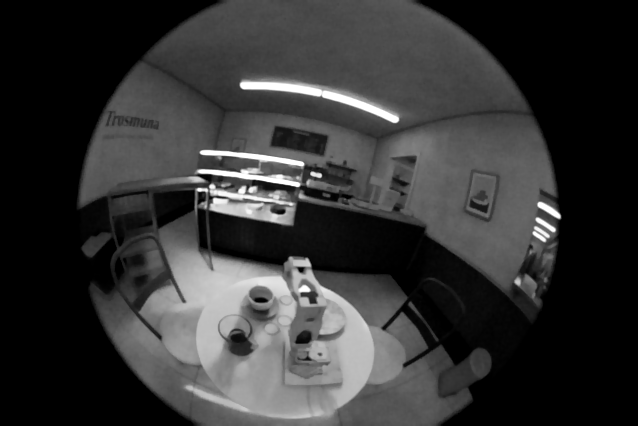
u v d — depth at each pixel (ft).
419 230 6.269
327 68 4.267
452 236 4.599
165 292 2.586
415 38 1.118
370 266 6.527
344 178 12.729
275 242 5.641
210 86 5.189
